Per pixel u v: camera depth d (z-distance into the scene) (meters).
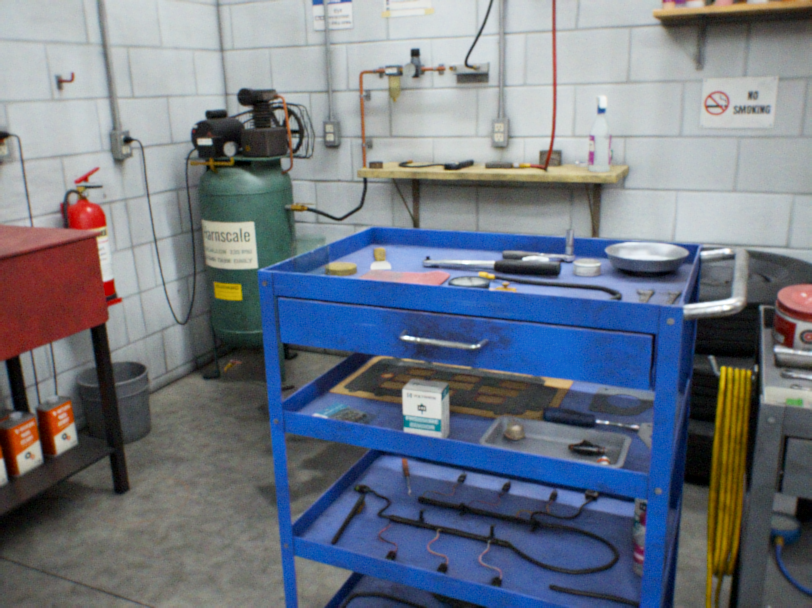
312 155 3.338
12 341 2.067
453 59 3.129
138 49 3.109
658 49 2.798
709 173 2.835
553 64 2.614
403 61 3.222
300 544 1.480
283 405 1.453
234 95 3.624
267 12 3.431
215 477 2.612
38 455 2.362
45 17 2.693
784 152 2.714
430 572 1.364
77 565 2.144
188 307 3.534
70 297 2.234
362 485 1.718
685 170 2.867
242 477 2.607
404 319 1.245
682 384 1.536
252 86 3.566
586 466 1.181
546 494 1.684
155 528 2.315
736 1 2.653
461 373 1.665
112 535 2.285
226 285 3.259
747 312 2.269
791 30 2.608
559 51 2.947
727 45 2.700
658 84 2.829
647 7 2.776
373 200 3.456
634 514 1.485
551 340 1.147
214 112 3.277
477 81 3.107
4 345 2.045
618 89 2.892
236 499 2.467
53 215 2.800
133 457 2.775
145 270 3.256
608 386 1.581
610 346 1.111
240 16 3.495
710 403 2.369
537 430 1.356
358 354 1.727
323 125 3.408
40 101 2.708
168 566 2.127
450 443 1.274
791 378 1.206
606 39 2.864
